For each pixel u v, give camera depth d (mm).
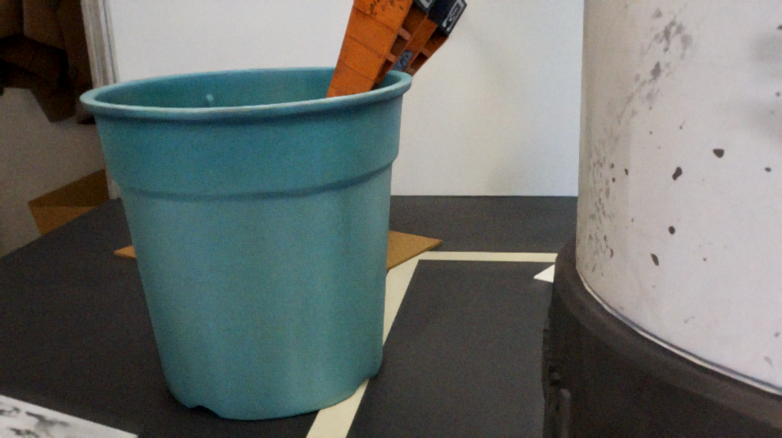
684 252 101
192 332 367
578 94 724
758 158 90
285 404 377
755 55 88
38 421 335
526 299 513
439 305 509
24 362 453
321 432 368
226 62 771
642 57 103
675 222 102
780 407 92
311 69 461
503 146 750
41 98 1320
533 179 754
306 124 329
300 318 363
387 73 422
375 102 345
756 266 93
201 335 366
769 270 91
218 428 376
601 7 114
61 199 1193
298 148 331
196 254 349
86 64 1196
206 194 333
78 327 498
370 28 403
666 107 100
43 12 1157
